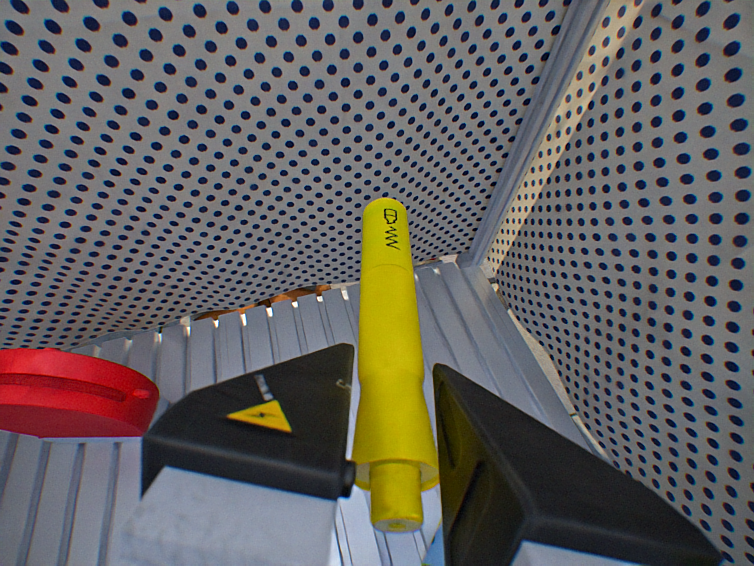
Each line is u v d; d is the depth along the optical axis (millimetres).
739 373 248
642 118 271
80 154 279
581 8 276
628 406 346
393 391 92
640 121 273
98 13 213
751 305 233
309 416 55
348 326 485
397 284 125
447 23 279
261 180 351
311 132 319
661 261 292
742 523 265
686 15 231
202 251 391
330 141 330
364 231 163
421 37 277
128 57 235
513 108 364
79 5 207
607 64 295
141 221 345
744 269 235
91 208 319
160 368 445
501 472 53
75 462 383
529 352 468
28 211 297
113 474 382
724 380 258
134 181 307
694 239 264
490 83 337
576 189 347
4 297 364
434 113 342
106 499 363
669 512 51
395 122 329
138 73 244
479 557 54
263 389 60
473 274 542
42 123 255
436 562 335
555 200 379
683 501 310
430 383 452
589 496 50
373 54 276
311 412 57
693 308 271
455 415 78
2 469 378
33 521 359
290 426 50
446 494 73
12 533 344
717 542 286
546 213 396
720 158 236
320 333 478
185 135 290
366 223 165
